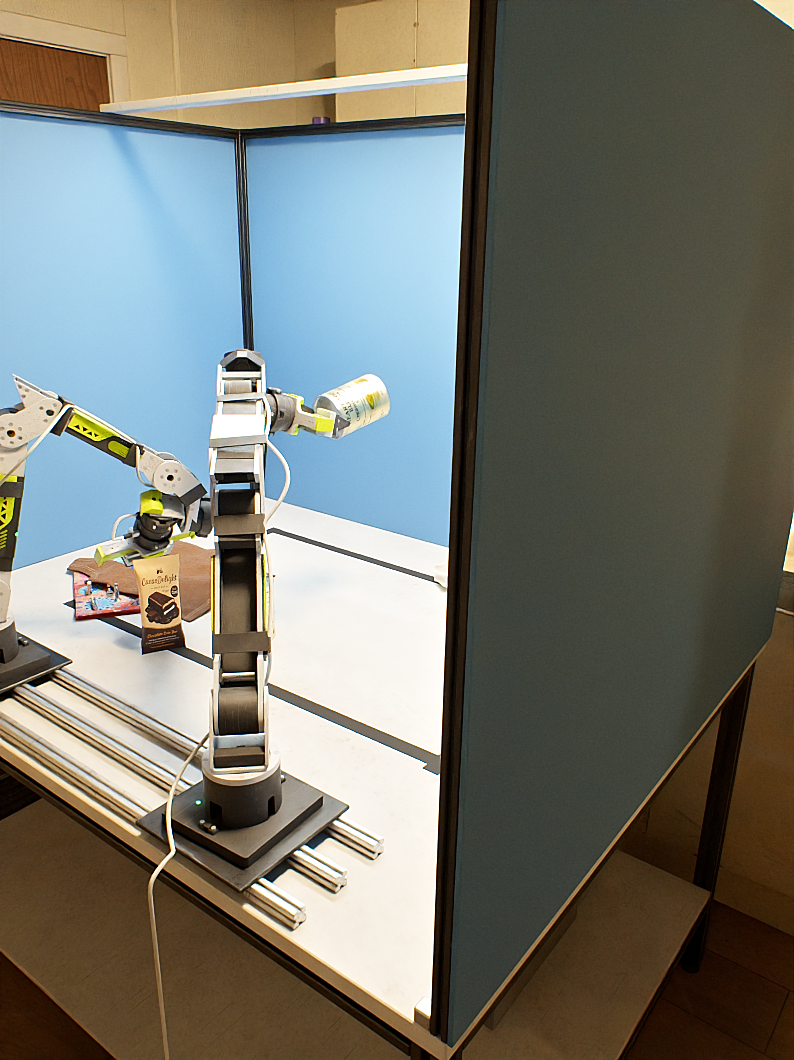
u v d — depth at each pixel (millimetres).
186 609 1644
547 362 642
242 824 1007
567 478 717
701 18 731
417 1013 806
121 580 1726
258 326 2203
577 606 797
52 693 1367
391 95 2233
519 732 753
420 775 1178
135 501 2061
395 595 1749
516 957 872
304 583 1800
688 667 1168
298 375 2162
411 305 1897
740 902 2012
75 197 1771
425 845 1045
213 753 997
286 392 2204
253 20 2635
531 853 842
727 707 1638
